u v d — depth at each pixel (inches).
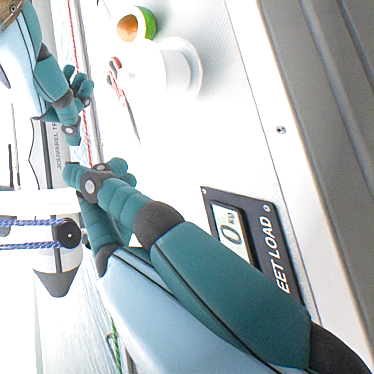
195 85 10.31
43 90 5.95
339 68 7.43
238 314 2.10
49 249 55.66
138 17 13.17
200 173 11.25
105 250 3.45
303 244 7.26
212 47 9.94
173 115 12.88
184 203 12.60
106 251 3.43
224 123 9.67
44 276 56.19
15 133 69.30
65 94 6.25
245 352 1.99
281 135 7.61
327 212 6.66
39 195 33.90
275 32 7.82
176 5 11.89
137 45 11.75
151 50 10.42
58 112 6.67
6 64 5.47
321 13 7.83
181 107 11.06
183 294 2.44
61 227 24.88
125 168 5.48
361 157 6.98
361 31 7.72
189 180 12.05
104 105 23.37
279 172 7.77
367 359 6.05
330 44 7.60
